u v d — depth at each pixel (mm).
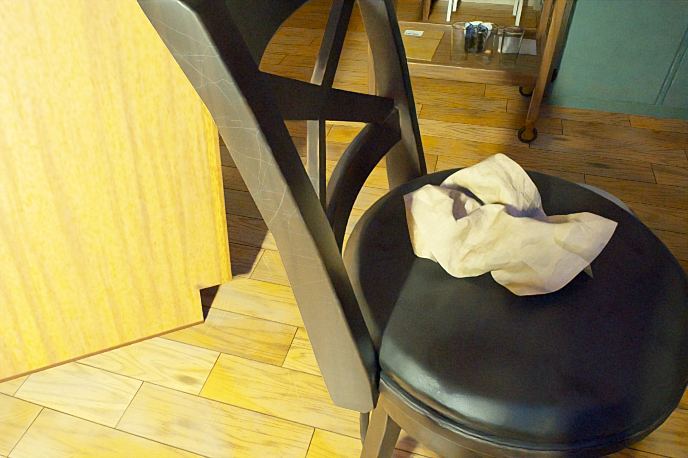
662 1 1681
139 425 1120
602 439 453
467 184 599
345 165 566
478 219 549
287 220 362
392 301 538
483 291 538
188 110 1052
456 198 564
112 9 899
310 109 455
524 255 512
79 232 1052
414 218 570
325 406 1139
